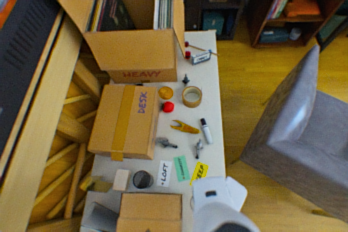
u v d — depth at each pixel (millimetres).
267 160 904
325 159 765
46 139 573
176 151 782
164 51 684
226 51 1901
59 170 711
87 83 808
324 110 1070
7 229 450
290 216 1297
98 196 730
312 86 914
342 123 1028
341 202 807
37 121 538
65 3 553
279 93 1083
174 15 646
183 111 854
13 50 440
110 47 675
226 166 1454
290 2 1632
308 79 907
